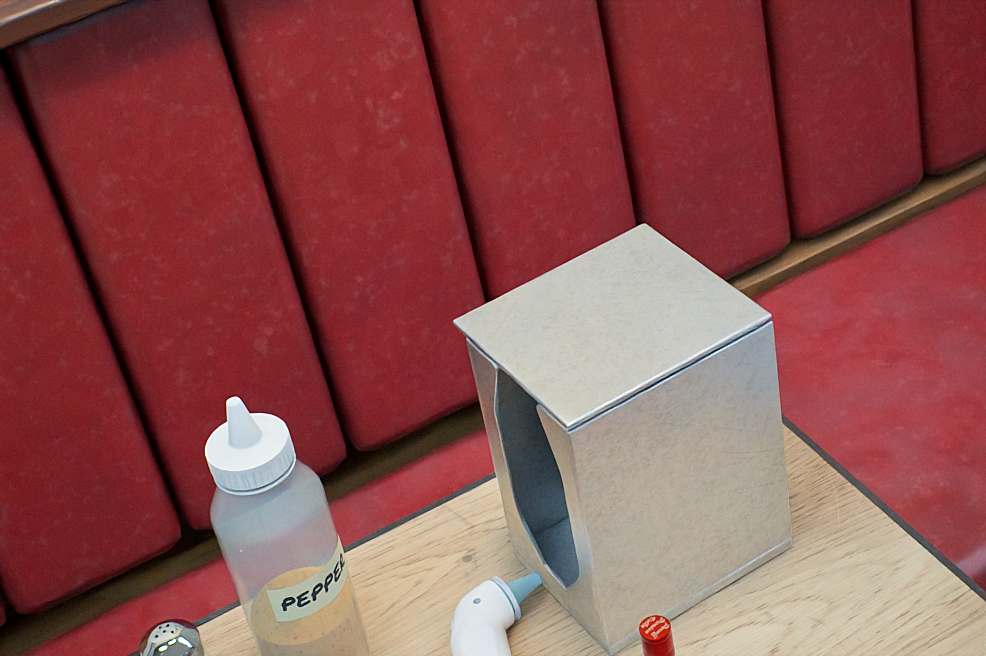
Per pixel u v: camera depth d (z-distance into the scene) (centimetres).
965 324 161.1
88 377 142.7
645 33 153.6
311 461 156.4
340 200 146.6
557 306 96.5
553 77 151.2
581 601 98.9
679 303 94.8
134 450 147.7
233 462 90.4
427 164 149.0
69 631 150.2
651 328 93.6
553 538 105.8
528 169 154.0
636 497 93.8
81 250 139.7
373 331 153.6
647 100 156.8
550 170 155.1
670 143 160.0
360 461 172.0
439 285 154.8
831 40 163.5
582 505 91.9
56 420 143.0
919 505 144.4
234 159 140.6
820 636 97.5
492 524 108.8
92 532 149.1
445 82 147.5
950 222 173.4
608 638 98.0
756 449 97.2
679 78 157.4
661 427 92.3
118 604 162.2
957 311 162.7
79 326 140.5
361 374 155.0
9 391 140.0
